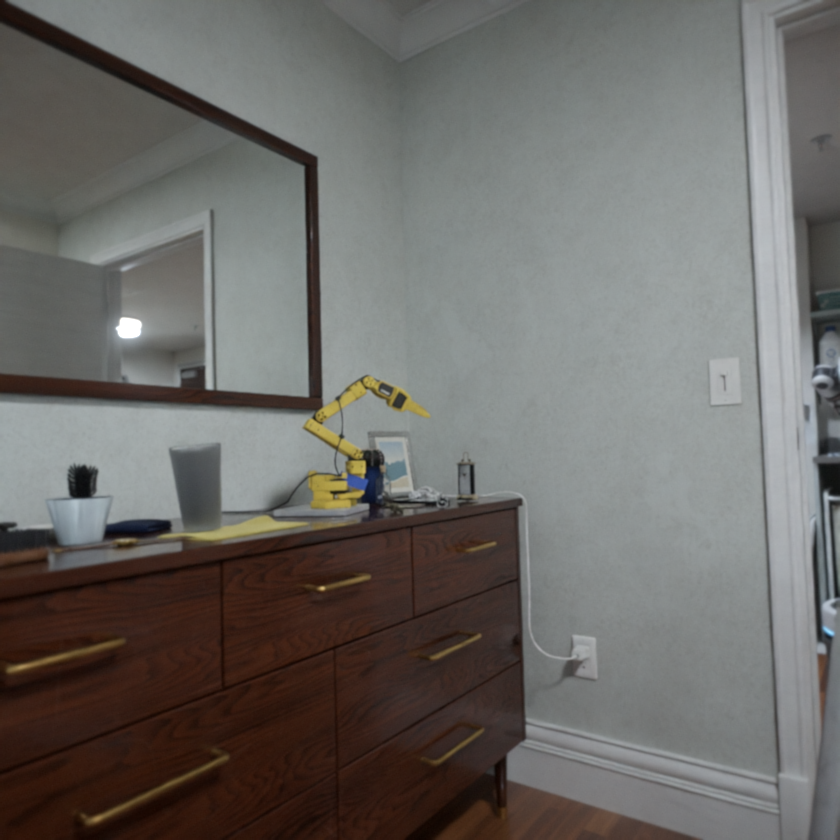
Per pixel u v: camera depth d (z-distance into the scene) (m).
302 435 1.808
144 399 1.397
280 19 1.817
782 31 1.616
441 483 2.130
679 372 1.697
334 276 1.947
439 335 2.146
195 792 0.934
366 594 1.257
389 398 1.480
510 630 1.720
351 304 2.004
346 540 1.219
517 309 1.979
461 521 1.549
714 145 1.658
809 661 1.528
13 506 1.202
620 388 1.788
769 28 1.589
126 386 1.364
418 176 2.211
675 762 1.674
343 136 2.012
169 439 1.471
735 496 1.612
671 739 1.690
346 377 1.969
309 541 1.124
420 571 1.405
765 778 1.552
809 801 1.495
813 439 3.546
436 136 2.170
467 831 1.687
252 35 1.731
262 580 1.052
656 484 1.726
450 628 1.488
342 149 2.005
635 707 1.746
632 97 1.785
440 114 2.162
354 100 2.064
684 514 1.682
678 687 1.682
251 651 1.027
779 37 1.611
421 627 1.398
